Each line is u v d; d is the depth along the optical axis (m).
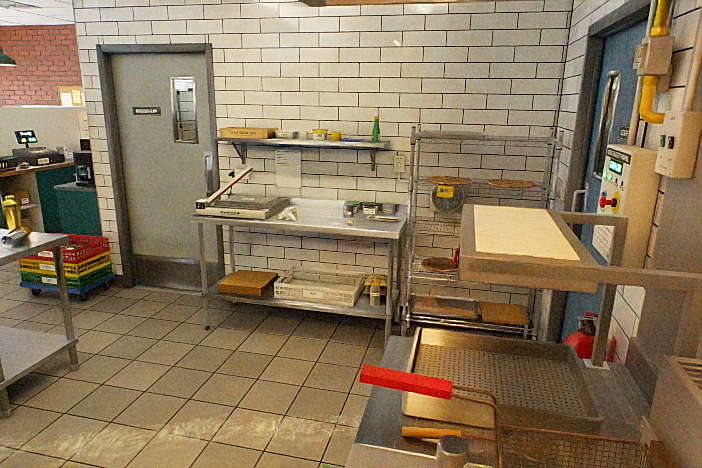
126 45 3.873
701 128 1.230
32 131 5.849
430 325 3.864
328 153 3.724
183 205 4.228
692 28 1.360
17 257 2.623
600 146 2.527
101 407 2.782
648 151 1.512
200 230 3.513
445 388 0.923
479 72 3.324
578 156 2.720
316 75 3.589
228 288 3.654
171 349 3.433
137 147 4.184
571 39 3.048
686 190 1.294
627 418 1.318
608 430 1.268
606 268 0.984
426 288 3.824
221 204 3.574
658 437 0.958
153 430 2.601
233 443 2.510
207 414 2.736
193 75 3.893
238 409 2.785
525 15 3.169
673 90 1.453
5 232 2.987
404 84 3.459
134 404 2.814
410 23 3.345
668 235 1.383
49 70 8.757
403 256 3.799
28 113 6.241
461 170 3.523
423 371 1.496
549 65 3.213
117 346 3.462
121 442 2.504
